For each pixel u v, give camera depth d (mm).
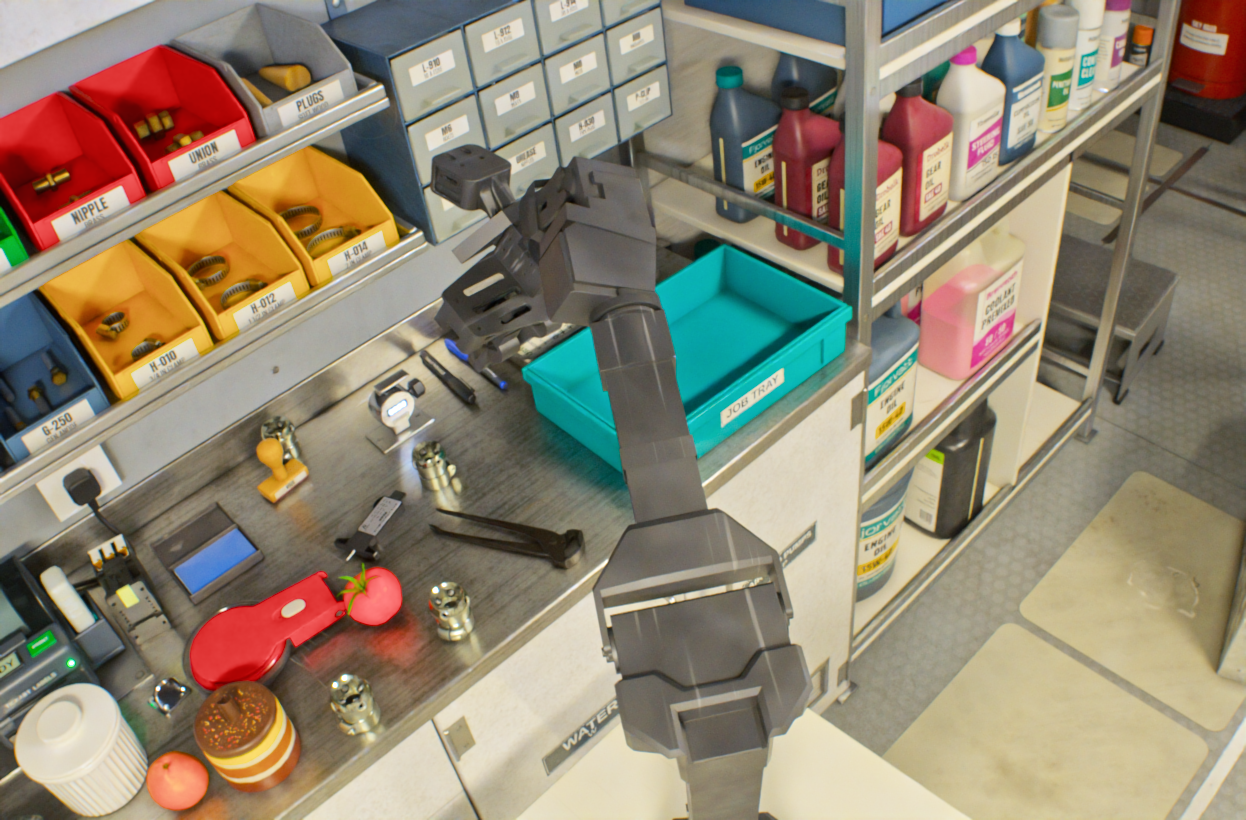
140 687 1109
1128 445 2395
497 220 736
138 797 1006
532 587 1153
